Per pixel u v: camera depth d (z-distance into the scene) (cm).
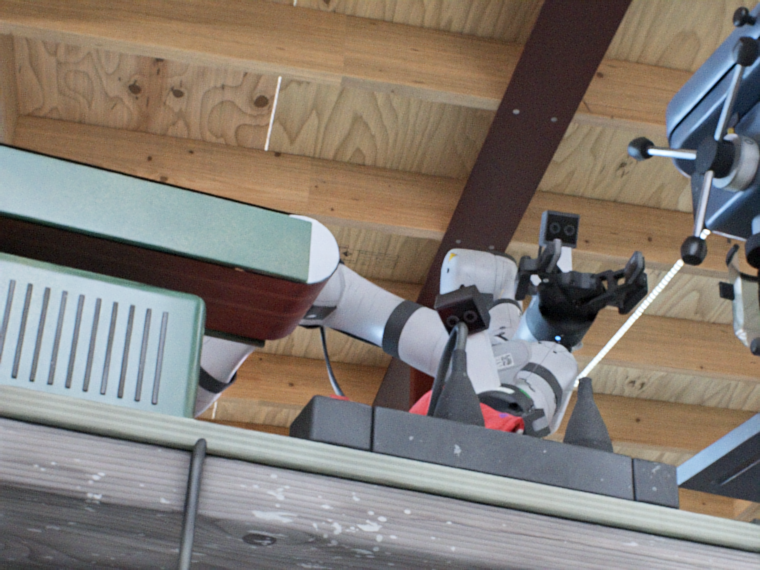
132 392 98.2
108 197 104.7
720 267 416.7
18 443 84.1
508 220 392.7
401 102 380.1
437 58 349.2
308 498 90.1
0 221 102.3
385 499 92.2
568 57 331.0
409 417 96.3
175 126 391.6
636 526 98.7
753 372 477.3
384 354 508.9
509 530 94.9
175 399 99.3
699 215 147.9
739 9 150.0
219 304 112.4
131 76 372.8
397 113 384.4
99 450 86.0
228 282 109.3
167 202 106.5
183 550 84.0
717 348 478.5
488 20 350.6
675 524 99.7
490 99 347.3
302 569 94.7
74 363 97.5
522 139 359.6
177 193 107.2
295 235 109.7
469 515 94.2
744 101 154.5
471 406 100.2
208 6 340.9
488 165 369.9
